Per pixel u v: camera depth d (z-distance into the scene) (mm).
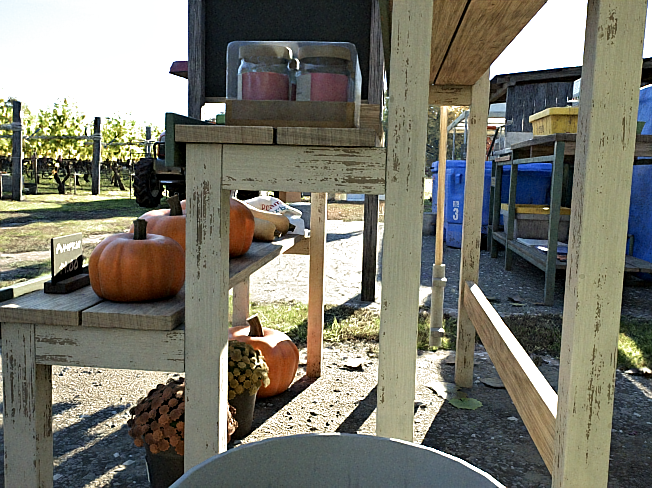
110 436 1501
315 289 1941
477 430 1597
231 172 751
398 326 749
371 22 3009
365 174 733
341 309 2915
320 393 1827
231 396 1438
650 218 3797
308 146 737
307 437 660
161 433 1149
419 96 717
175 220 1028
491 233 5375
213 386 783
